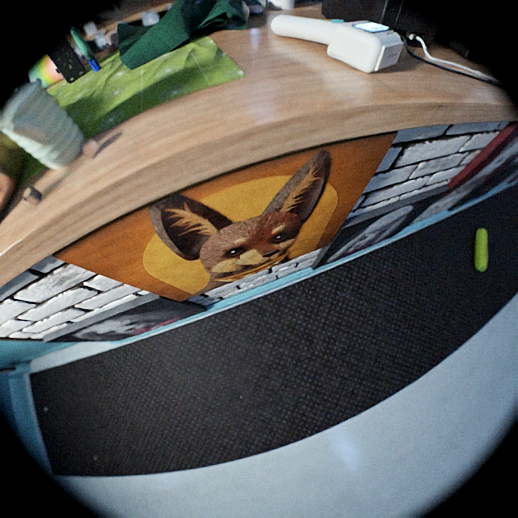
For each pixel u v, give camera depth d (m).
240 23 0.260
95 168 0.155
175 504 0.708
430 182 0.515
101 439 0.823
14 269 0.165
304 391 0.895
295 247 0.538
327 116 0.167
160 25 0.214
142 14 0.637
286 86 0.174
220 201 0.255
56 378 0.934
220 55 0.211
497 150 0.381
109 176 0.149
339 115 0.169
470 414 0.750
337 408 0.856
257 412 0.874
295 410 0.868
